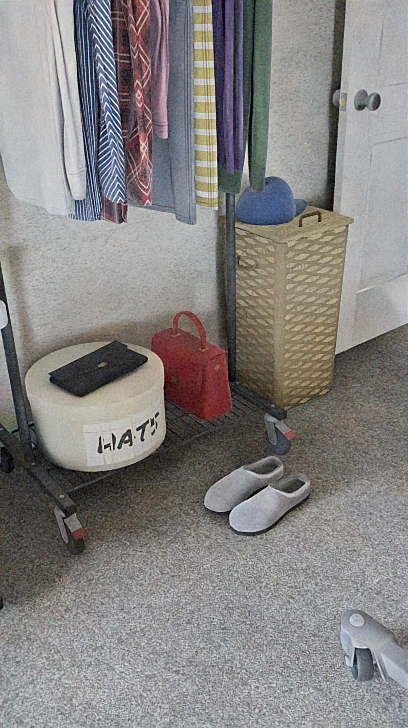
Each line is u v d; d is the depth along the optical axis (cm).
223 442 224.2
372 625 145.7
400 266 278.9
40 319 211.6
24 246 200.2
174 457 217.7
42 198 167.3
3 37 152.8
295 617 161.8
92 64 142.9
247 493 196.8
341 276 229.1
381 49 230.3
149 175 155.3
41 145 158.8
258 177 173.3
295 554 179.4
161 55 146.8
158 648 155.3
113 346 198.6
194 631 159.0
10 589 171.8
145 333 236.9
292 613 162.8
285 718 140.0
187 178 162.8
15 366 176.6
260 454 217.9
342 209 245.3
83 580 173.6
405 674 136.9
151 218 221.9
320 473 208.7
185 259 235.6
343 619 147.2
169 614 163.5
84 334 222.7
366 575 172.6
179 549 182.1
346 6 218.3
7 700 145.3
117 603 166.8
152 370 192.8
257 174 173.0
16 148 165.2
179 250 232.8
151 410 188.0
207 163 165.7
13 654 155.1
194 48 155.3
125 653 154.4
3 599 169.0
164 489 204.0
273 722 139.3
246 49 161.3
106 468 186.6
